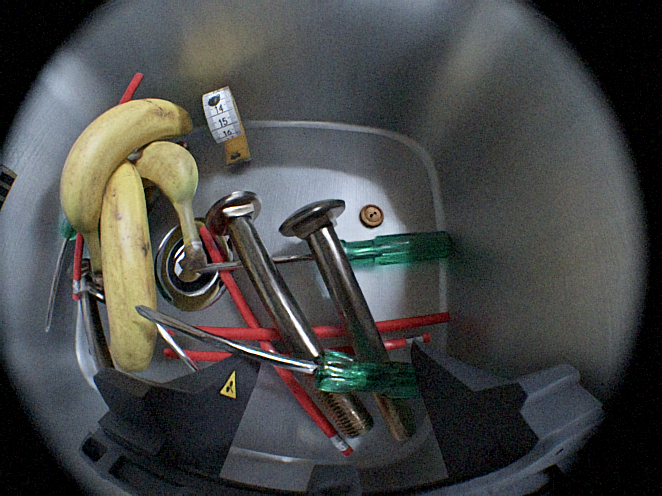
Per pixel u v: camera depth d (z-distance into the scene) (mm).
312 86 163
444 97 138
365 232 173
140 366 113
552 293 64
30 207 90
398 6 84
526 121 74
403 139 198
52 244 118
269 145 197
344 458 126
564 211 59
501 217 105
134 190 113
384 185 184
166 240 171
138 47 100
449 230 164
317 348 119
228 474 98
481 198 124
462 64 104
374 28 105
